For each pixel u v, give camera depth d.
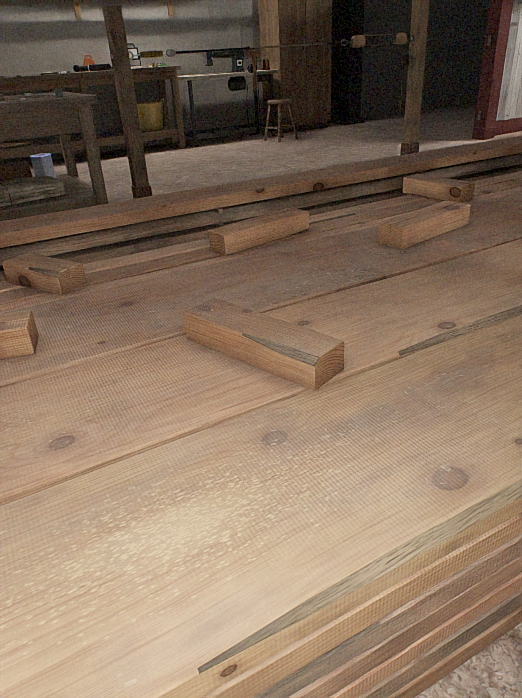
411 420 0.844
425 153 2.946
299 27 6.673
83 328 1.212
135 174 3.811
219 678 0.539
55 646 0.549
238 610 0.572
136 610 0.579
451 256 1.488
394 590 0.643
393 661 0.719
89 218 2.122
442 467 0.746
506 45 5.384
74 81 5.668
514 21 5.474
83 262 2.172
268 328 1.013
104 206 2.287
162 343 1.124
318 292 1.314
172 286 1.405
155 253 1.735
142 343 1.135
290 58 6.779
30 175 3.736
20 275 1.522
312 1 6.620
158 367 1.037
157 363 1.051
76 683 0.514
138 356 1.081
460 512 0.673
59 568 0.634
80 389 0.983
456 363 0.986
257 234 1.726
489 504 0.689
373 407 0.880
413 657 0.745
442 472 0.738
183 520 0.689
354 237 1.680
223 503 0.710
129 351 1.102
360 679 0.696
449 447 0.782
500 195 2.123
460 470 0.739
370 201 2.712
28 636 0.560
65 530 0.685
